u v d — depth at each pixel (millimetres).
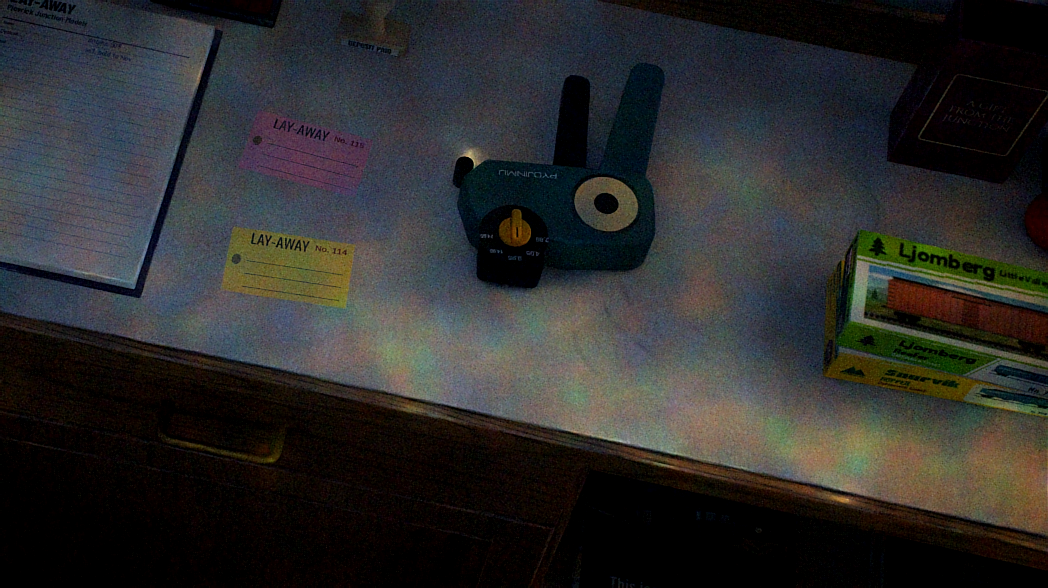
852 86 1600
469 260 1472
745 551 1807
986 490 1410
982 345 1384
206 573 1835
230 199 1480
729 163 1546
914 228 1529
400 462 1534
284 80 1546
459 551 1664
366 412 1413
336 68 1558
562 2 1619
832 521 1418
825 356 1448
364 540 1685
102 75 1514
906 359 1407
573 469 1482
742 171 1543
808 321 1473
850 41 1605
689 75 1590
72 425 1600
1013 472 1421
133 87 1511
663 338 1452
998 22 1462
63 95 1500
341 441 1521
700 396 1428
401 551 1691
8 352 1495
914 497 1401
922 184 1553
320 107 1536
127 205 1452
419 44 1580
